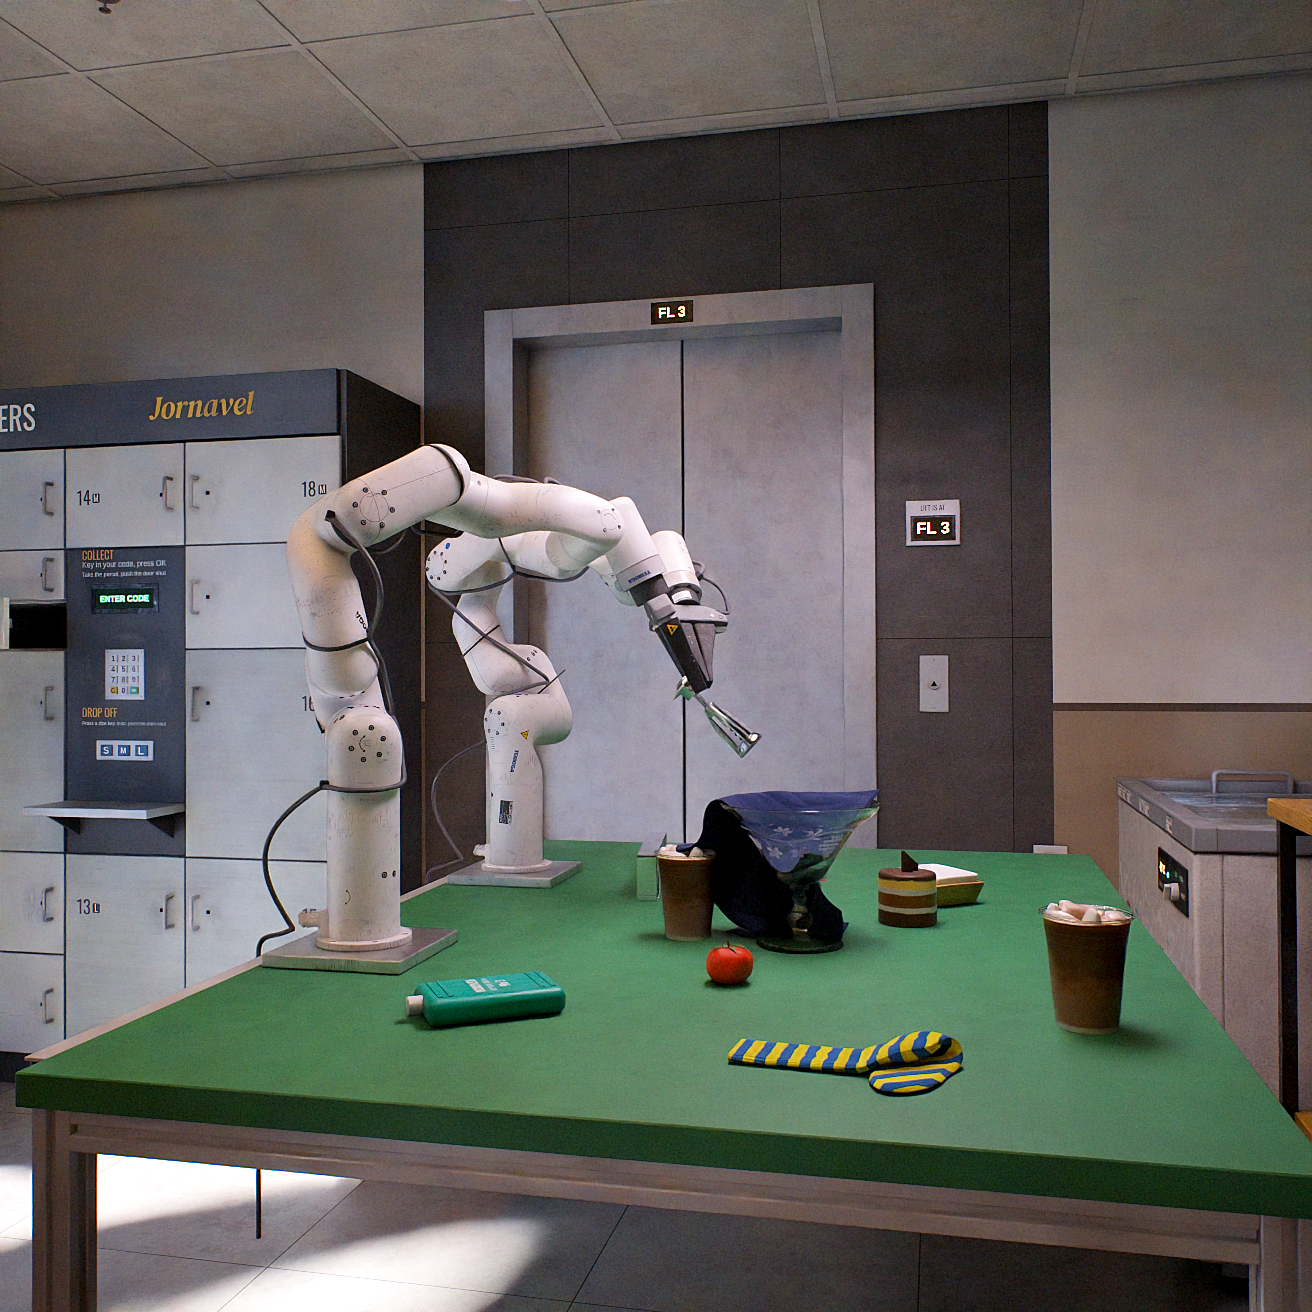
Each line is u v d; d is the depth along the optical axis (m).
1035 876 2.240
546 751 3.651
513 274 3.553
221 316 3.759
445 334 3.598
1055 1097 1.100
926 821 3.284
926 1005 1.398
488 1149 1.086
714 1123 1.042
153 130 3.396
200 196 3.779
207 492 3.222
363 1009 1.393
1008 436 3.246
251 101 3.224
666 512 3.577
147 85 3.133
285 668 3.170
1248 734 3.111
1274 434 3.103
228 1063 1.206
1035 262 3.234
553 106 3.262
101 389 3.300
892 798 3.304
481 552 2.195
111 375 3.842
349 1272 2.324
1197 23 2.854
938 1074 1.139
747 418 3.527
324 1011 1.386
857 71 3.077
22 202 3.907
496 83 3.131
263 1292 2.251
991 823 3.247
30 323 3.908
